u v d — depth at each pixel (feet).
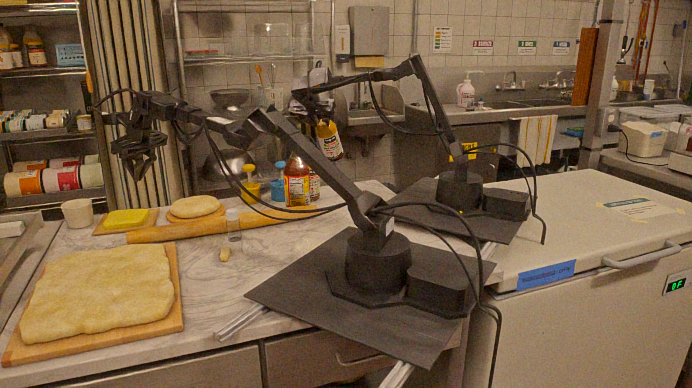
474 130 9.955
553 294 3.628
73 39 8.365
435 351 2.231
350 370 2.986
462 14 11.178
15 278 3.064
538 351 3.812
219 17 9.201
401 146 11.392
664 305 4.380
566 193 5.031
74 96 8.688
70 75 8.544
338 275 2.900
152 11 6.998
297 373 2.832
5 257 2.742
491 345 3.555
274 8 9.536
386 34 10.276
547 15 12.112
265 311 2.699
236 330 2.501
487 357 3.605
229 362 2.621
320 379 2.917
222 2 9.128
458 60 11.562
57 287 2.726
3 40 7.438
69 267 2.966
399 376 2.094
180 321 2.532
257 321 2.622
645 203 4.706
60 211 9.270
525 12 11.827
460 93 10.971
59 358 2.285
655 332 4.492
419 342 2.300
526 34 12.062
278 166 4.440
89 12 6.419
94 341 2.349
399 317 2.509
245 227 3.822
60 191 7.633
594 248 3.719
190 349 2.471
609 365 4.349
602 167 6.274
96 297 2.618
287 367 2.787
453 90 11.495
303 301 2.669
